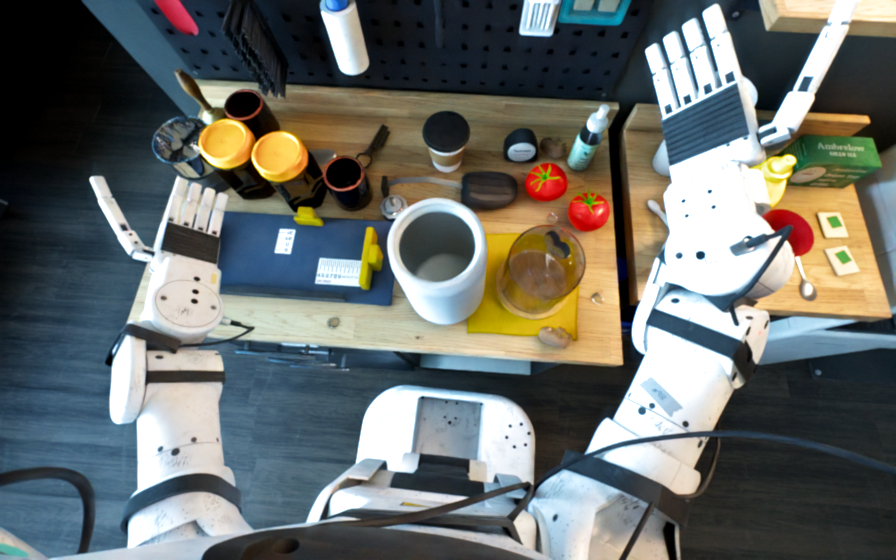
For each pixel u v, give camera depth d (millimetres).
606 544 327
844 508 1397
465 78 748
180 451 400
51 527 1387
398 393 1164
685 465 335
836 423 1488
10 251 1726
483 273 552
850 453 208
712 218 343
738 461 1447
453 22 641
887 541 1364
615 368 1556
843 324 854
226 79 820
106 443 1474
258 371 1557
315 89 796
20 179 1843
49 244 1736
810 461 1446
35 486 1429
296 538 116
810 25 444
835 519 1386
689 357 356
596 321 702
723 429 1482
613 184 955
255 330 699
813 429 1481
